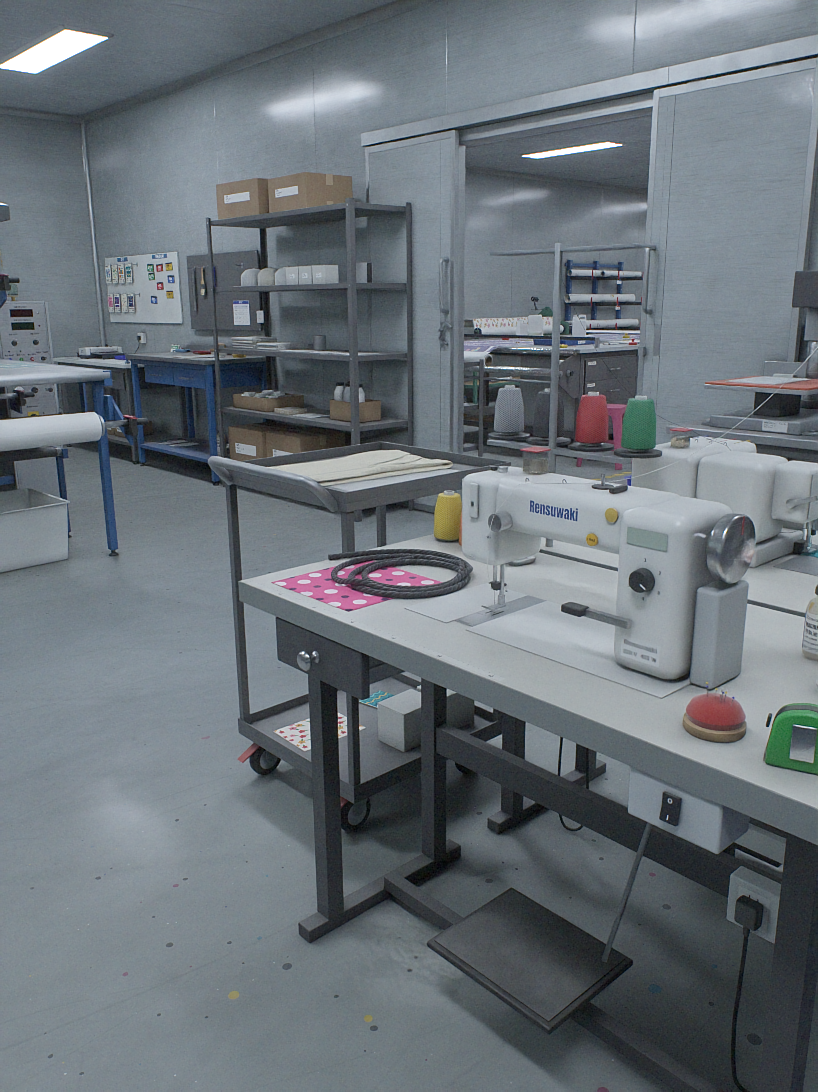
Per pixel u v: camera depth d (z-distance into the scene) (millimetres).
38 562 4521
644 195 13779
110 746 2665
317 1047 1581
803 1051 1119
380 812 2306
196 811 2319
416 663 1333
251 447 6136
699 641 1180
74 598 4011
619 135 9180
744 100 3695
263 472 2019
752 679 1218
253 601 1646
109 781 2469
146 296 7768
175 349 7283
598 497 1247
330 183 5315
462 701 2439
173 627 3640
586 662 1276
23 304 5503
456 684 1276
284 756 2315
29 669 3234
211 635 3548
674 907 1935
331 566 1759
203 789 2424
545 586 1623
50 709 2912
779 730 978
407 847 2157
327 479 2109
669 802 1037
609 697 1167
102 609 3863
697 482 1774
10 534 4389
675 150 3953
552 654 1306
